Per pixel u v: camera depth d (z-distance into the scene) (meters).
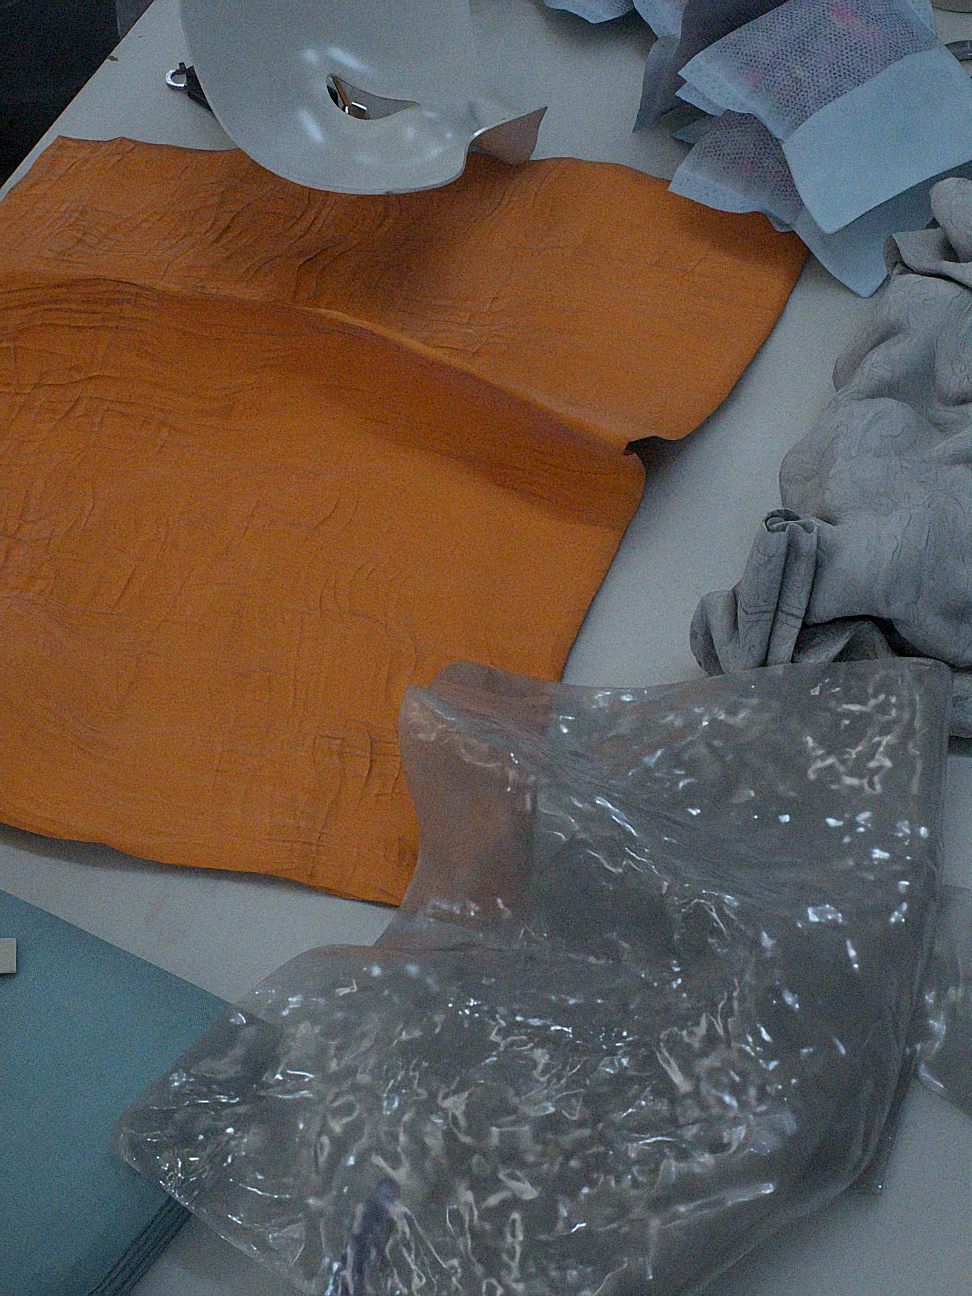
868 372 1.094
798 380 1.163
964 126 1.176
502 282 1.198
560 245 1.214
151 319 1.133
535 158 1.258
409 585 1.088
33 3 2.622
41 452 1.136
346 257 1.212
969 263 1.102
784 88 1.175
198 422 1.142
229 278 1.204
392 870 1.004
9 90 2.679
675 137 1.263
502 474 1.122
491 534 1.104
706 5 1.210
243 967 0.982
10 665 1.042
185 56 1.310
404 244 1.220
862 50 1.171
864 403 1.068
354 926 0.992
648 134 1.267
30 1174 0.901
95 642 1.072
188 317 1.129
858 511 1.037
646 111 1.262
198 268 1.207
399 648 1.068
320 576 1.093
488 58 1.304
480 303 1.189
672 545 1.105
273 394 1.138
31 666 1.047
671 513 1.116
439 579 1.091
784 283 1.197
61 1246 0.884
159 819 1.018
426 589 1.086
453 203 1.233
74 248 1.218
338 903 0.998
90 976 0.951
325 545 1.103
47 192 1.249
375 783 1.029
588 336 1.177
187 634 1.077
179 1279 0.905
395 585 1.088
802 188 1.173
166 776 1.031
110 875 1.008
